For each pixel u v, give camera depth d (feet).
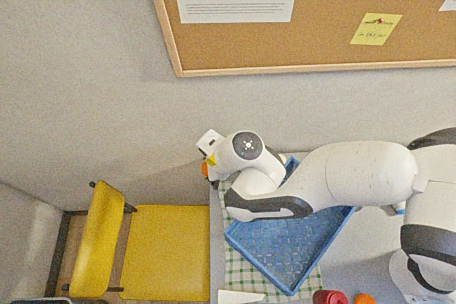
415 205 1.313
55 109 2.567
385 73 2.357
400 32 1.931
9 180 3.965
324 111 2.818
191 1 1.653
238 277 2.908
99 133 2.972
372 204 1.409
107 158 3.500
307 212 1.684
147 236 3.938
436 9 1.783
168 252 3.847
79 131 2.918
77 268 2.776
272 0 1.673
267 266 2.925
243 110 2.736
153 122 2.841
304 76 2.345
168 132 3.026
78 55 2.021
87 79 2.244
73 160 3.503
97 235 3.012
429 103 2.781
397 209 3.124
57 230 5.208
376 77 2.397
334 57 2.114
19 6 1.668
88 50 1.985
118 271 5.169
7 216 4.098
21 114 2.609
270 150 2.297
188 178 4.213
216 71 2.159
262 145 2.107
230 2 1.671
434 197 1.251
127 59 2.080
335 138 3.331
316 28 1.871
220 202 3.266
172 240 3.915
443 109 2.890
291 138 3.278
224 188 3.342
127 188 4.467
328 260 2.974
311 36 1.928
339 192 1.476
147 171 3.913
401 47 2.054
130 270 3.752
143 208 4.134
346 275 2.906
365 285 2.862
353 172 1.382
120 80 2.275
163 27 1.782
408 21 1.854
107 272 3.177
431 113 2.946
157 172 3.960
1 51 1.954
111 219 3.281
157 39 1.934
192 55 2.029
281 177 2.275
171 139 3.161
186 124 2.905
